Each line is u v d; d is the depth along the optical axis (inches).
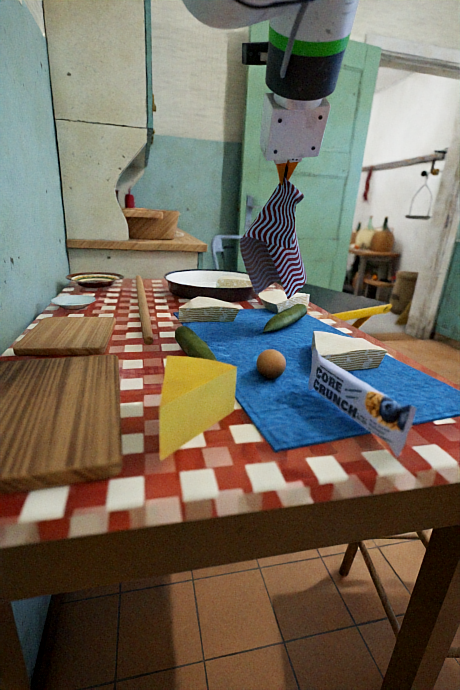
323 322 32.51
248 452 57.31
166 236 52.85
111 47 40.95
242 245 27.30
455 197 111.04
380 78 170.27
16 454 12.66
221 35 83.43
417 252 163.73
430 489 16.88
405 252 171.20
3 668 14.60
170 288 40.27
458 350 118.35
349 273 218.17
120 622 35.78
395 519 17.08
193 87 85.76
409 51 93.10
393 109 176.38
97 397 16.69
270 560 43.04
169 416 13.55
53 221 40.54
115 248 47.95
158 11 79.36
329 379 17.68
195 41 82.73
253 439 15.42
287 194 24.57
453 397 19.77
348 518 16.31
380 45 91.10
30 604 29.15
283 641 34.94
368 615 37.64
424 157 156.96
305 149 22.45
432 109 153.01
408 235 168.94
